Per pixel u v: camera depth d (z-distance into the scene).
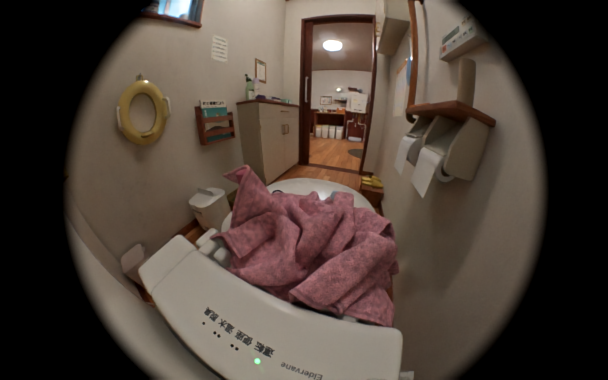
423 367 0.094
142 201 0.435
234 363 0.061
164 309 0.083
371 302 0.134
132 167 0.362
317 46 2.104
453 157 0.192
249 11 0.550
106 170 0.232
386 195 0.921
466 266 0.155
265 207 0.226
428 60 0.312
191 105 0.587
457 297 0.141
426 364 0.094
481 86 0.113
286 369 0.064
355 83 3.499
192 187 0.742
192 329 0.077
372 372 0.054
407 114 0.485
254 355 0.072
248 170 0.210
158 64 0.296
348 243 0.203
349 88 3.560
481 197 0.157
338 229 0.212
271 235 0.238
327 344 0.086
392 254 0.151
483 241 0.130
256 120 0.935
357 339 0.088
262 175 1.174
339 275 0.142
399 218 0.613
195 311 0.096
